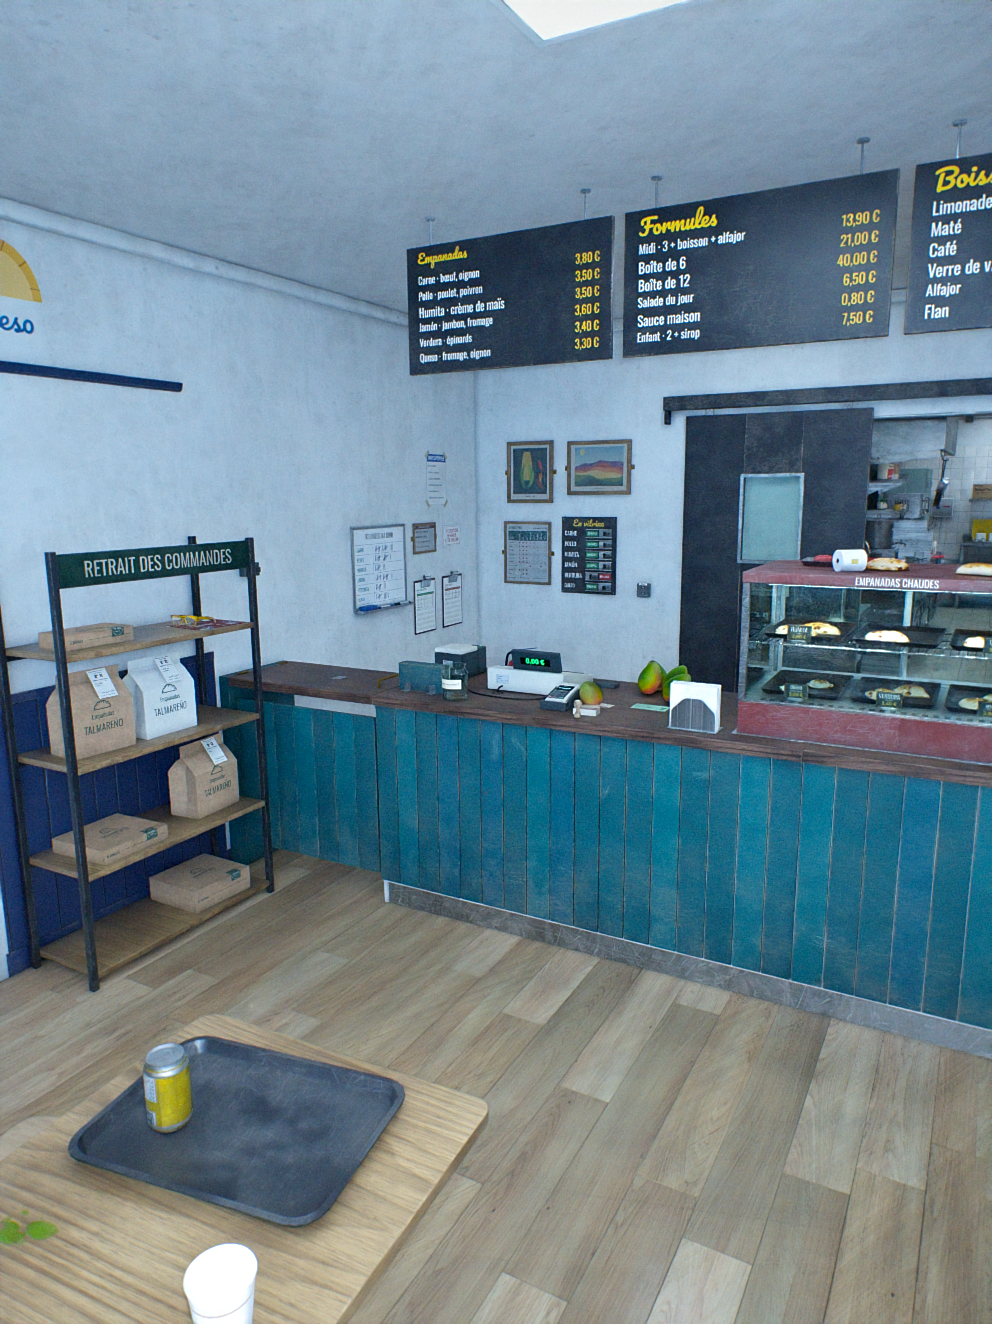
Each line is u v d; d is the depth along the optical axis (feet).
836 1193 7.181
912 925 8.895
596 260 9.540
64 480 10.590
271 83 6.938
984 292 7.901
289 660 14.288
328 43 6.325
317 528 14.611
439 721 11.278
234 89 7.036
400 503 16.580
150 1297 3.552
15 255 9.843
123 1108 4.596
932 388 14.324
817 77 6.924
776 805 9.356
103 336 10.882
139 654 11.740
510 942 11.199
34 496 10.277
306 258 12.188
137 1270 3.676
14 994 10.143
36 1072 8.775
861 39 6.340
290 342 13.705
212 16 5.950
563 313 9.819
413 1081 4.833
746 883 9.665
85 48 6.363
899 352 14.679
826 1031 9.315
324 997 10.024
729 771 9.546
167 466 11.880
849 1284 6.363
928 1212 6.986
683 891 10.041
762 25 6.134
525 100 7.286
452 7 5.867
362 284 13.765
